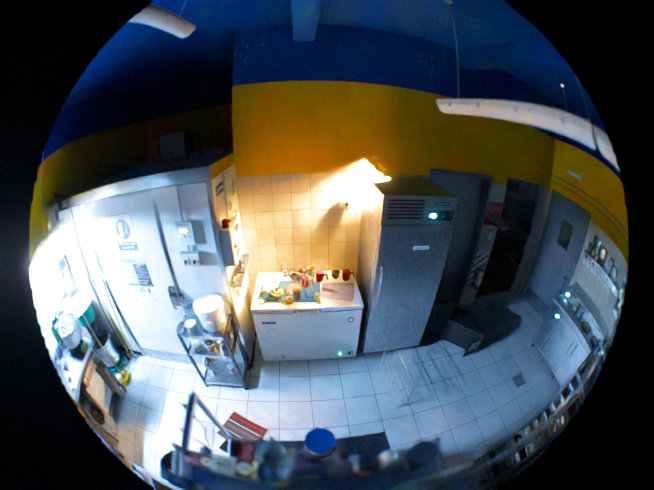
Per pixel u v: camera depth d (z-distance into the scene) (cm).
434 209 207.1
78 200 150.9
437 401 224.0
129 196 163.2
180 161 294.1
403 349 298.5
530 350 260.3
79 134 166.0
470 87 218.7
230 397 227.9
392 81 215.6
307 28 152.3
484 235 312.0
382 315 254.9
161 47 148.3
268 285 265.6
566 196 249.6
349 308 246.5
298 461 51.7
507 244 477.8
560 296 228.6
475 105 103.6
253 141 232.0
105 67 103.6
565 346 188.2
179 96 353.5
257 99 212.7
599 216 172.5
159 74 249.2
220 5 103.3
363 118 232.6
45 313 96.9
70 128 134.5
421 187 224.9
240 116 218.3
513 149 256.7
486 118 237.0
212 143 408.3
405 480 53.9
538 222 317.3
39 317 71.8
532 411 167.7
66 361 101.9
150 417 173.7
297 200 265.2
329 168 253.6
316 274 274.7
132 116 304.0
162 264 195.5
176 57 202.5
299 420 211.8
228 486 48.1
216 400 221.0
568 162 229.3
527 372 227.6
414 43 194.0
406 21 151.3
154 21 50.1
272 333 253.3
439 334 317.4
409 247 220.4
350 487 53.7
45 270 116.5
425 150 252.8
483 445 155.5
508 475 81.5
